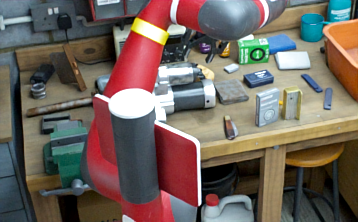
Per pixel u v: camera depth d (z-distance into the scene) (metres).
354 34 2.139
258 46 2.160
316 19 2.327
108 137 1.227
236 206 2.292
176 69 1.891
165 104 1.922
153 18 1.341
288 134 1.885
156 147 1.140
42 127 1.911
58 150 1.638
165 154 1.132
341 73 2.039
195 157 1.088
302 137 1.906
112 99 1.097
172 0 1.327
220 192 2.429
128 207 1.201
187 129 1.908
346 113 1.940
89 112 2.002
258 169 2.817
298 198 2.298
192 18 1.324
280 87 2.073
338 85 2.068
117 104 1.082
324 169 2.810
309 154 2.217
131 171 1.140
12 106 2.101
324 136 1.975
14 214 2.058
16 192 2.007
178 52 2.152
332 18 2.307
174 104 1.933
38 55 2.202
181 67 1.894
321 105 1.980
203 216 2.266
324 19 2.404
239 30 1.301
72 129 1.710
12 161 1.940
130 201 1.189
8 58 2.206
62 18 2.095
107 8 2.085
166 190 1.192
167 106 1.926
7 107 1.992
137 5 2.094
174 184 1.162
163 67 1.896
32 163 1.807
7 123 1.922
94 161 1.344
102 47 2.244
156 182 1.180
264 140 1.876
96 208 2.363
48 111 1.992
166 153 1.129
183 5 1.320
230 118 1.944
